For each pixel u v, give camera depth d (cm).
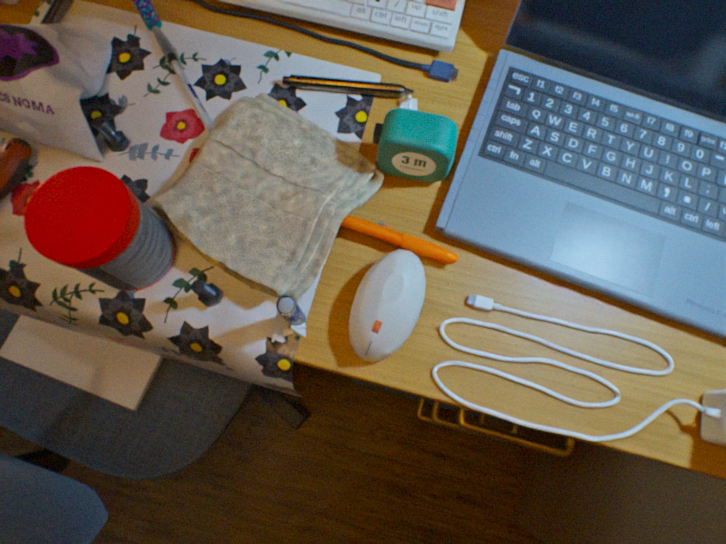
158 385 67.0
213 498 105.9
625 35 44.4
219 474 107.2
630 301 42.8
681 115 47.9
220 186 44.3
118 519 104.2
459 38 51.5
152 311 42.3
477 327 43.0
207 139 45.3
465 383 41.6
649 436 40.9
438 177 45.0
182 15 51.3
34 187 45.3
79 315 43.3
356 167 44.7
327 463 108.5
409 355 42.2
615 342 43.0
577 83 48.6
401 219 45.6
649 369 42.4
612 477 77.4
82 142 43.7
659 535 64.7
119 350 67.1
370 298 40.1
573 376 42.1
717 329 42.1
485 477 108.6
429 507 106.6
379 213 45.7
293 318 38.1
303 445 109.4
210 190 44.1
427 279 44.1
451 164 43.0
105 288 42.8
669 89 46.8
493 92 48.1
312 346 42.1
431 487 107.7
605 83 48.7
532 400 41.4
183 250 44.0
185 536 103.7
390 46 51.0
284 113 46.6
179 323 42.1
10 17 50.6
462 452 109.9
